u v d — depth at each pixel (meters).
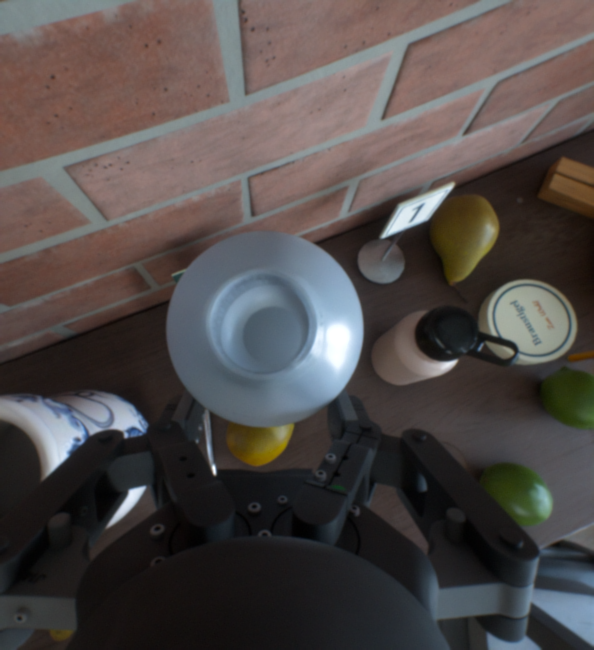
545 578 1.122
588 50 0.416
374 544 0.106
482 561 0.109
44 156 0.260
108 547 0.104
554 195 0.578
